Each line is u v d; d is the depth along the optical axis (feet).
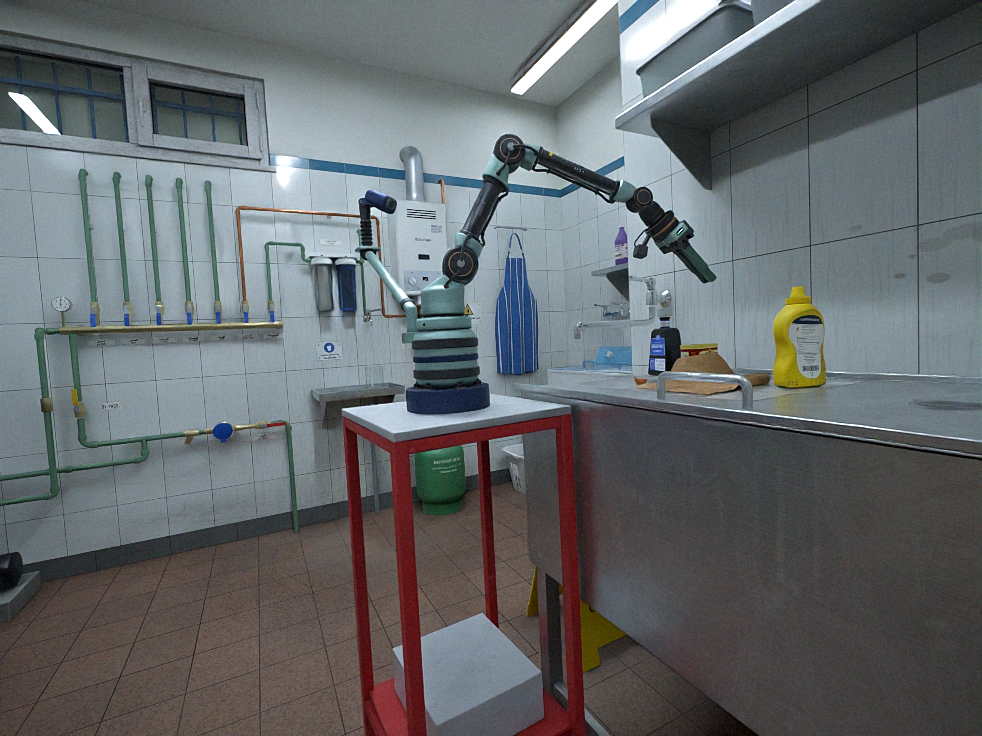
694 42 3.523
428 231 9.042
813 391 2.685
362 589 3.445
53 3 6.928
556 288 11.207
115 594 6.534
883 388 2.659
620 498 2.685
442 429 2.532
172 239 7.664
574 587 3.034
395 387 8.340
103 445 7.141
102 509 7.319
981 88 2.703
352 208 8.976
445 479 8.755
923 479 1.440
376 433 2.693
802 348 2.815
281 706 4.319
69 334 6.930
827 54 3.124
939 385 2.661
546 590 3.630
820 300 3.548
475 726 2.878
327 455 8.860
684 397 2.715
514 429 2.778
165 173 7.602
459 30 8.187
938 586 1.426
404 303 3.450
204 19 7.590
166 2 7.183
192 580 6.822
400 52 8.717
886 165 3.127
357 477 3.412
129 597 6.432
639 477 2.536
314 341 8.710
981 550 1.333
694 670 2.291
